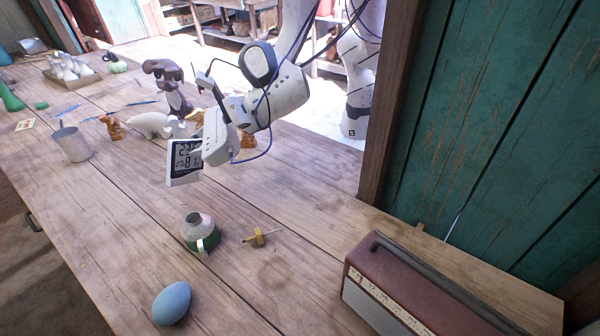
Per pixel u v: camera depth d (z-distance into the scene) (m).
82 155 0.851
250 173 0.799
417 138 0.568
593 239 0.467
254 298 0.525
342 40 0.953
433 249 0.595
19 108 1.126
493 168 0.505
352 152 0.862
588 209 0.447
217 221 0.669
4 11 1.675
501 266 0.614
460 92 0.469
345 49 0.947
